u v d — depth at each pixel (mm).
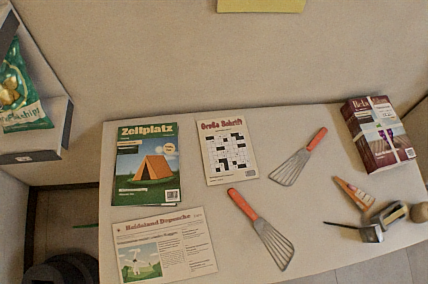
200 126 904
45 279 1001
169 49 668
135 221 757
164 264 706
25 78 568
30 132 684
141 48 650
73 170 1328
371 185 829
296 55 736
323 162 863
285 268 707
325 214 784
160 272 695
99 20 548
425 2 542
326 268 710
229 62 741
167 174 822
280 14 595
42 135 680
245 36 655
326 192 817
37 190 1561
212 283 692
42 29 532
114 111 892
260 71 791
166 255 718
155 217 765
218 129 901
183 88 828
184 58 706
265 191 816
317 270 708
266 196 809
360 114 873
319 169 852
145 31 602
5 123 627
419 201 801
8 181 1274
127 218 766
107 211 772
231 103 937
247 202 799
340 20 616
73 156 1174
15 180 1345
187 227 756
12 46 507
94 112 879
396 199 806
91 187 1594
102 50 633
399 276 1379
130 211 776
